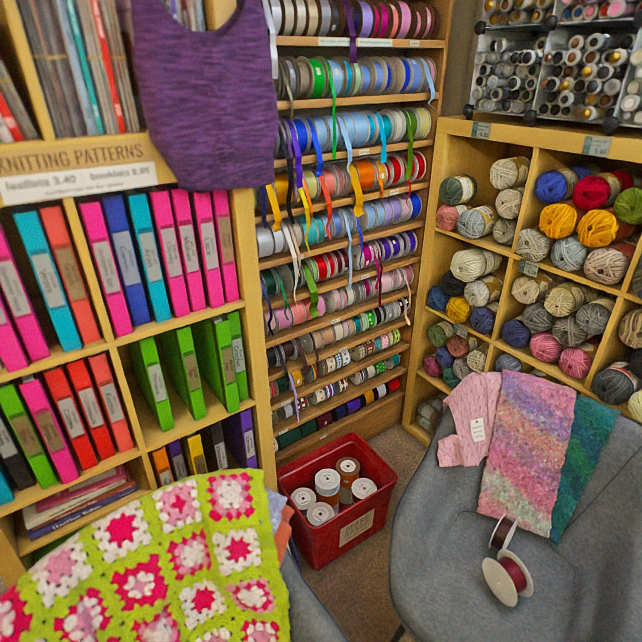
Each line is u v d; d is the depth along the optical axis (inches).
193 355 46.86
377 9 51.48
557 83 47.31
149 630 36.23
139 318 42.31
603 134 46.71
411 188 64.90
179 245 41.48
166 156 35.00
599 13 43.09
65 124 32.04
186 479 39.65
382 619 59.77
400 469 81.63
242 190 41.40
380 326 76.89
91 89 32.00
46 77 30.59
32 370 37.13
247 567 39.39
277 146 50.40
